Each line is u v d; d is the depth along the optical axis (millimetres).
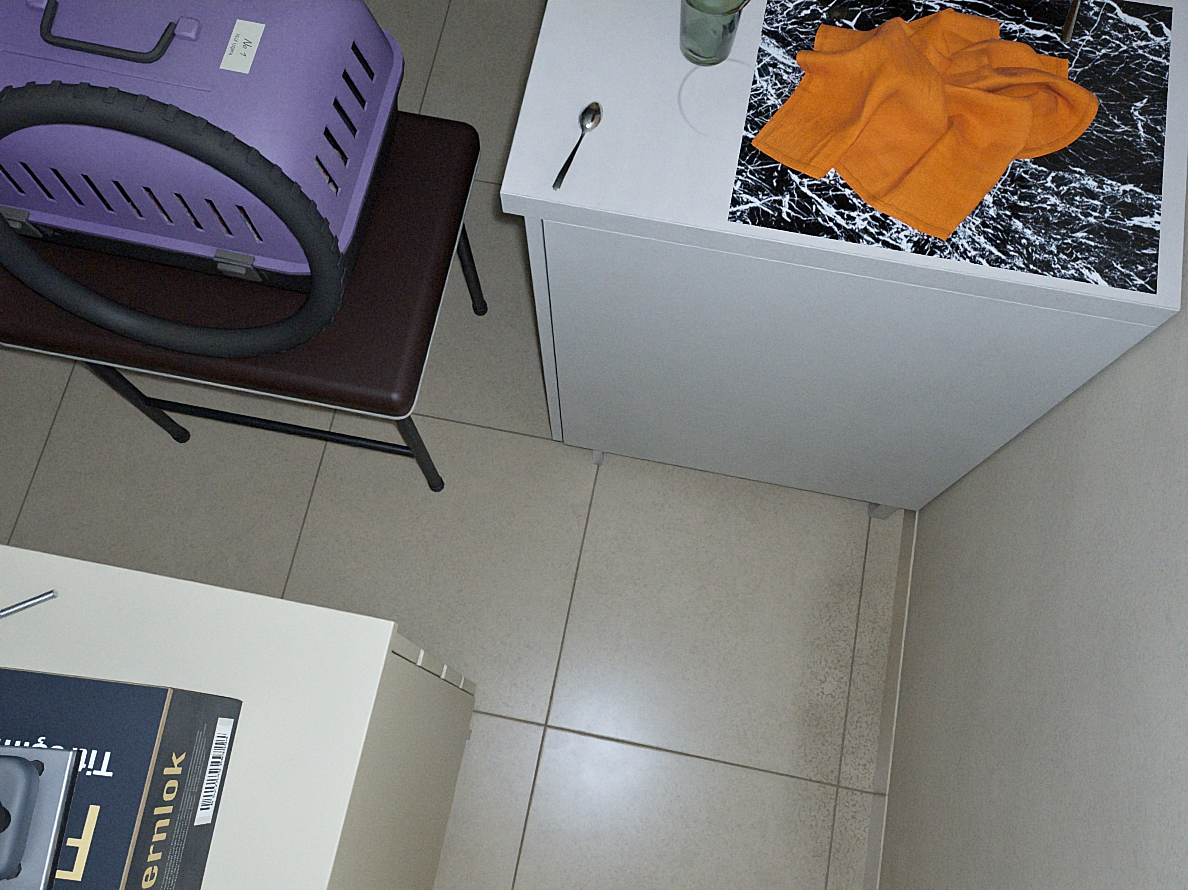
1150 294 975
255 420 1686
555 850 1676
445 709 1393
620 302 1189
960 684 1390
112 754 755
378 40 1213
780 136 1021
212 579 1800
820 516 1834
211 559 1810
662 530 1826
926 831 1418
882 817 1622
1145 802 882
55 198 1164
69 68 1080
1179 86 1040
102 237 1200
